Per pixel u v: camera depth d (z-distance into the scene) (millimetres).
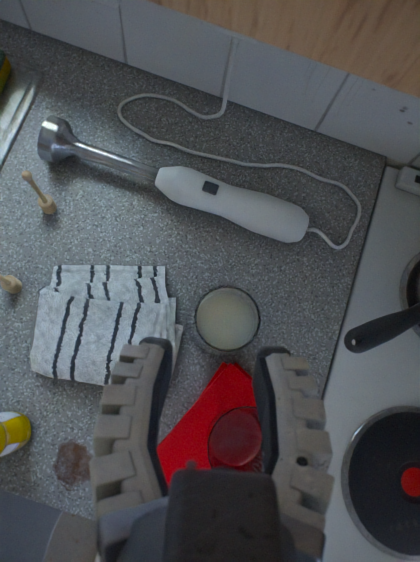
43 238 645
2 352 609
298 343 646
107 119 690
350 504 607
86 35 676
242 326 589
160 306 608
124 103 693
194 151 686
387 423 630
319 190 696
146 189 673
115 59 707
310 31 135
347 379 645
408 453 624
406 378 653
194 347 632
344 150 713
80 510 579
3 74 670
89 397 607
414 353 661
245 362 634
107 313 599
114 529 120
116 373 170
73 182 665
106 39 669
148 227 661
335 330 654
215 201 630
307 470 142
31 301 626
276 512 94
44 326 585
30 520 1383
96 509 138
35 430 593
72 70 701
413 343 664
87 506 580
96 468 137
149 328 601
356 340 566
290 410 162
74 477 585
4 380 602
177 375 622
